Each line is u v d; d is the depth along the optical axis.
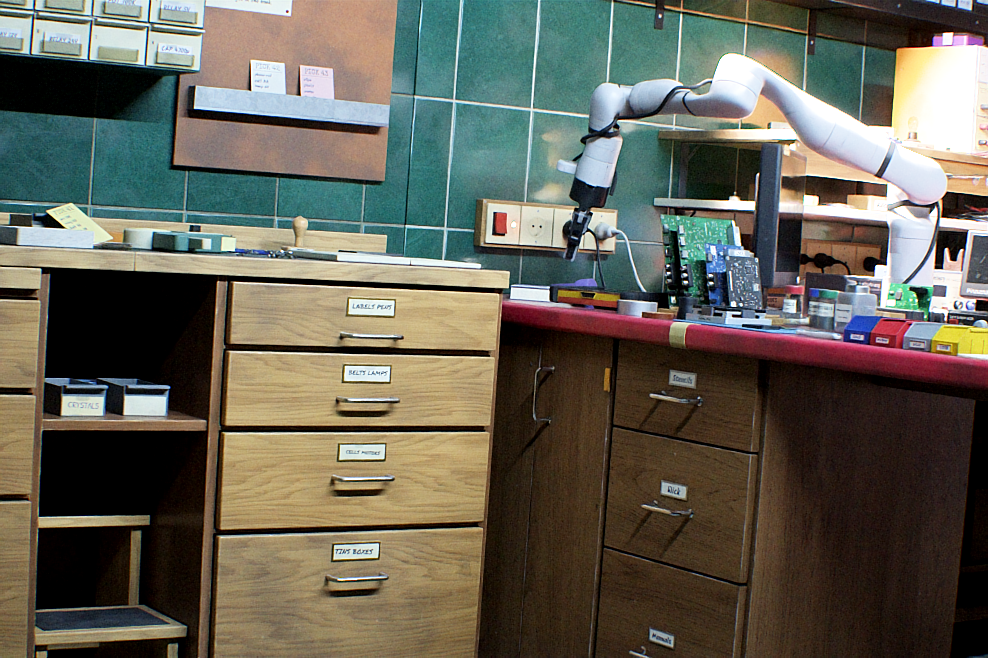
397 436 3.346
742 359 3.043
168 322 3.304
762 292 3.635
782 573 3.070
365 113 3.731
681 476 3.164
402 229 3.861
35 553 2.994
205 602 3.178
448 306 3.383
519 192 4.012
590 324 3.332
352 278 3.270
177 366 3.268
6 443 2.930
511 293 3.718
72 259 2.972
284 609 3.245
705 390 3.118
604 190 3.723
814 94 4.476
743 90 3.417
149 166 3.529
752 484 3.028
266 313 3.176
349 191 3.782
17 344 2.927
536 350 3.524
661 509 3.147
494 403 3.483
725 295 3.386
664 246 3.441
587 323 3.339
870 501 3.174
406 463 3.361
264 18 3.620
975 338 2.671
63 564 3.484
